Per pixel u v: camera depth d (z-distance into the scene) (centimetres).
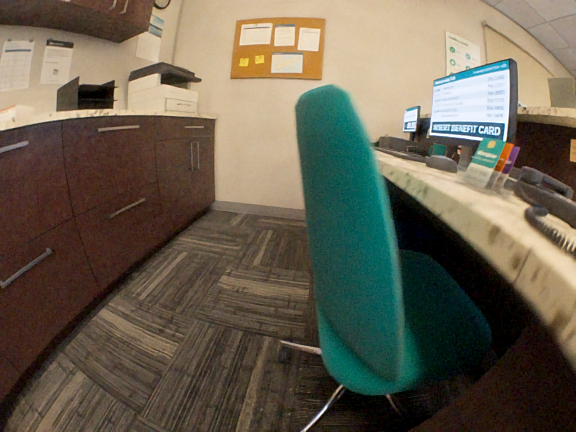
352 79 150.0
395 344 19.5
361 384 25.9
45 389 22.3
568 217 13.5
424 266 53.0
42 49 34.3
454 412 10.1
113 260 80.9
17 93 31.1
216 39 146.7
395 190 60.0
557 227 11.5
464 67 124.1
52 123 39.0
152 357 59.5
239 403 50.9
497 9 81.0
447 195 18.4
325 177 22.1
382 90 149.6
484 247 12.1
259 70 154.6
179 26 141.5
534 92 105.5
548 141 35.9
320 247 28.8
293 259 137.0
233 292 103.2
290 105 164.6
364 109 157.9
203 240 149.1
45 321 36.7
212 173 187.0
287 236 166.3
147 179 103.3
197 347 69.5
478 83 48.7
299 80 155.9
